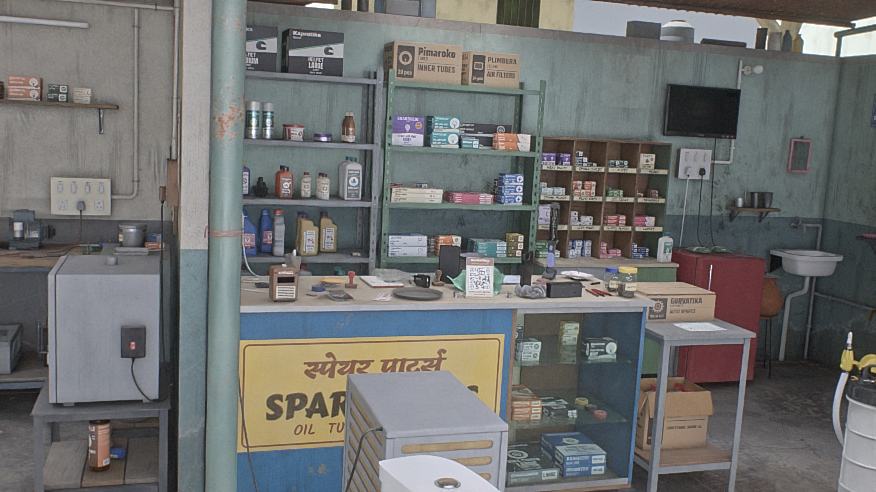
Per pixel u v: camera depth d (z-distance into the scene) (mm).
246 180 4775
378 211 5222
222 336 1627
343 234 5178
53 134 4614
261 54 4583
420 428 2248
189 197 3237
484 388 3385
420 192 4944
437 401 2475
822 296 6188
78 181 4641
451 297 3377
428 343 3284
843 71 6050
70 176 4671
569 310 3447
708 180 5892
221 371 1636
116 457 3566
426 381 2661
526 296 3479
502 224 5480
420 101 5197
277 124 4962
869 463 3431
